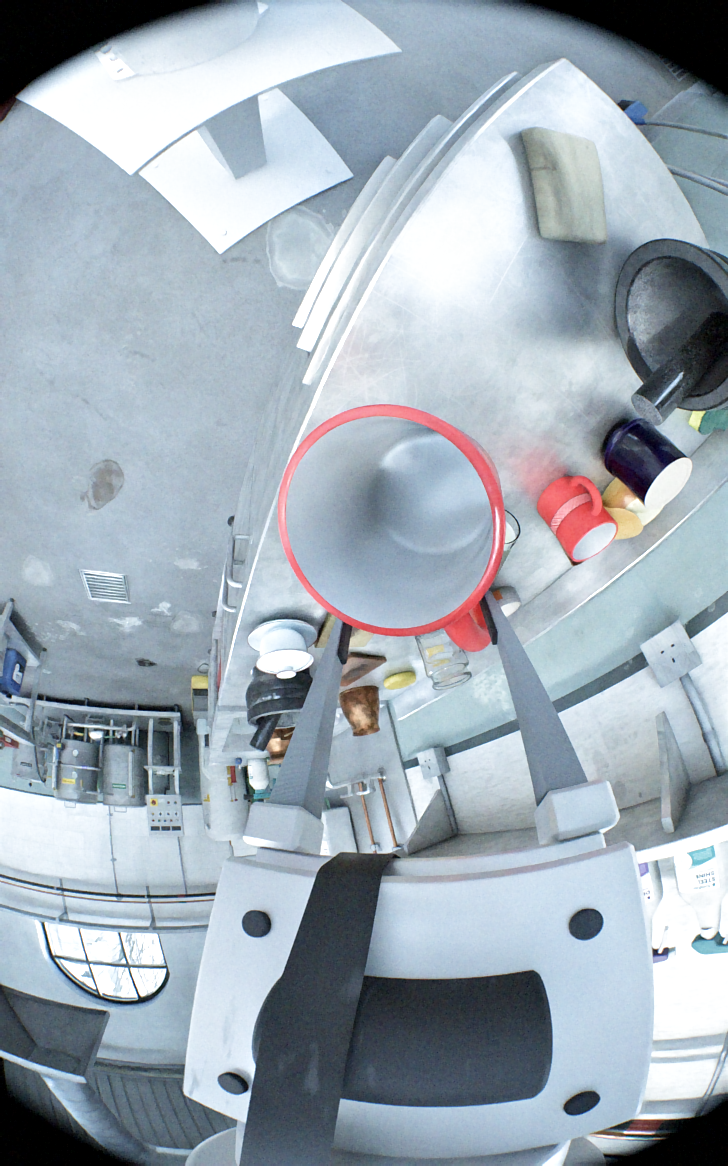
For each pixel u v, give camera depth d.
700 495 0.353
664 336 0.167
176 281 0.545
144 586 1.572
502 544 0.087
